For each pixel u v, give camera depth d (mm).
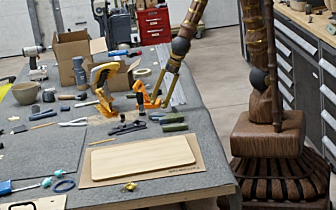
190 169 2231
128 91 3330
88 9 8252
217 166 2237
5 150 2692
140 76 3575
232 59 6708
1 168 2481
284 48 4410
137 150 2447
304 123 3002
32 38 8334
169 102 3046
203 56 7011
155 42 5947
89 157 2474
